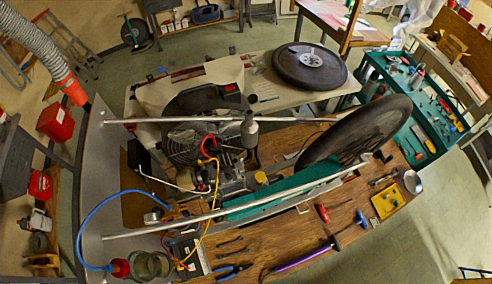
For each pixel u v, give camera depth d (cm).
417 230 125.1
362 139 55.4
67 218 123.0
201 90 52.6
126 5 207.0
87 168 25.7
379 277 108.8
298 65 106.7
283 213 76.4
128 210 35.3
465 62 147.0
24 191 73.0
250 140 45.2
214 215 31.8
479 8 339.5
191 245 49.8
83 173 24.2
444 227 122.7
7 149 62.7
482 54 119.1
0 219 65.1
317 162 53.5
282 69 103.1
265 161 92.0
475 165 155.9
